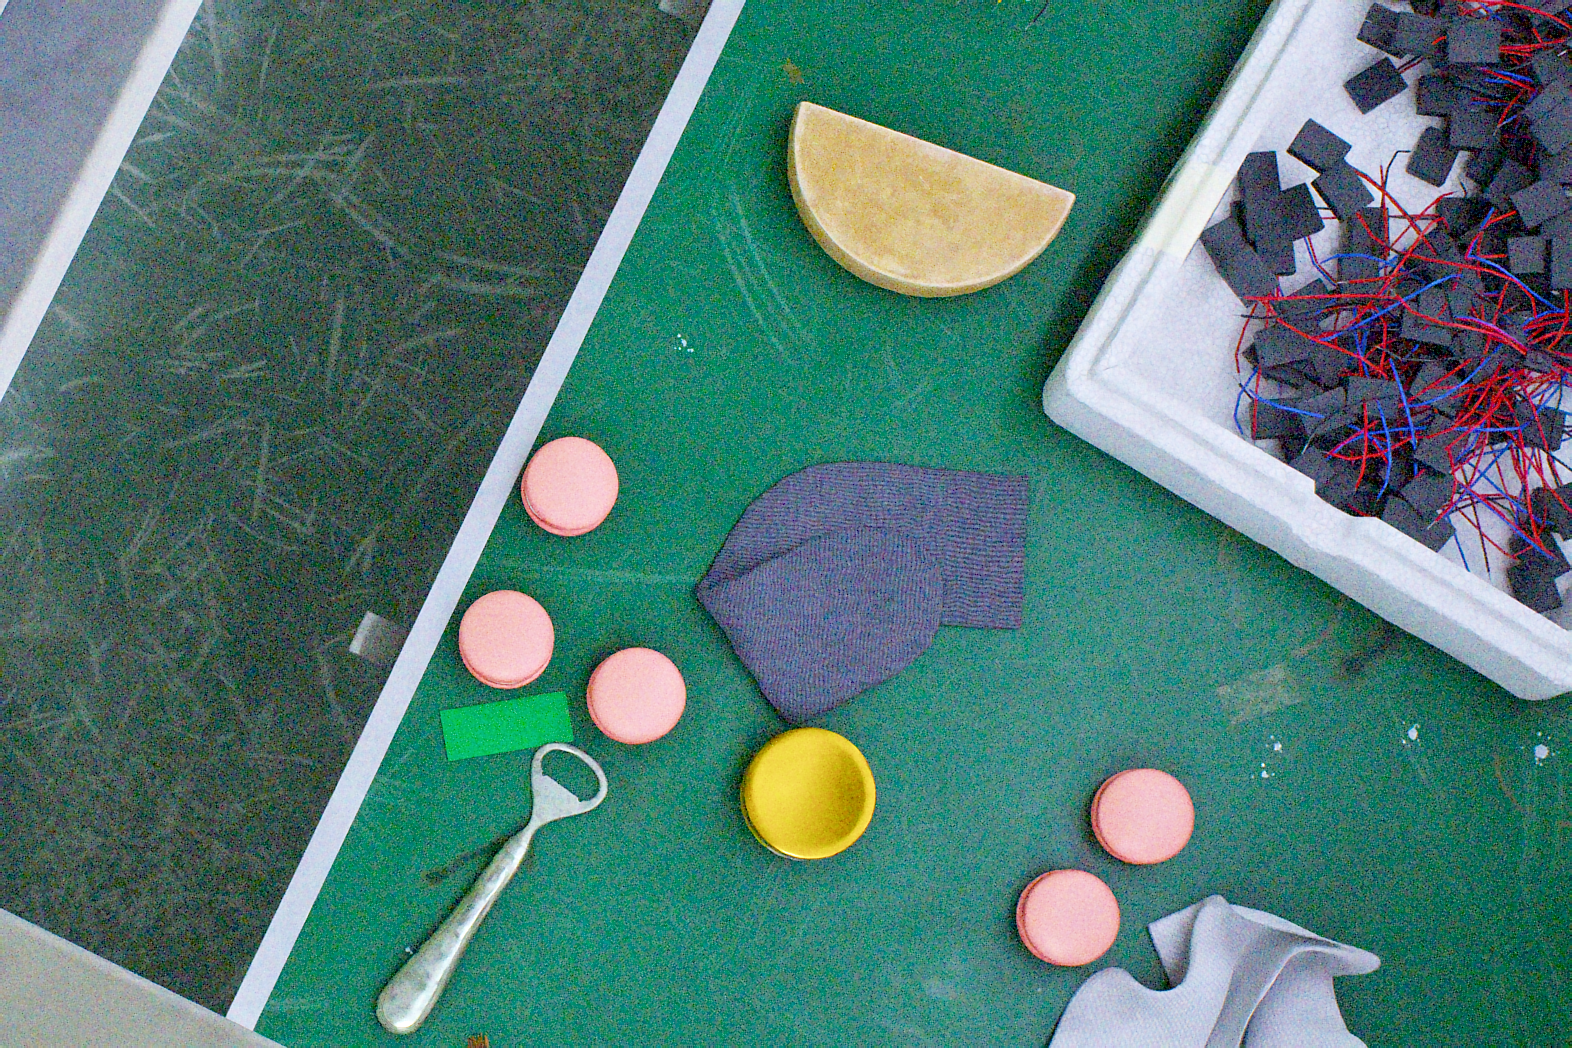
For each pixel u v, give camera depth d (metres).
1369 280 1.741
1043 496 1.791
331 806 1.764
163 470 2.552
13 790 2.516
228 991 2.495
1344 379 1.756
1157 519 1.789
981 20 1.829
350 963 1.753
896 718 1.773
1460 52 1.754
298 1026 1.748
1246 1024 1.714
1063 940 1.734
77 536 2.544
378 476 2.552
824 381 1.799
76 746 2.521
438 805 1.765
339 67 2.598
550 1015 1.750
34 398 2.559
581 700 1.774
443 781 1.767
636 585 1.783
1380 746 1.772
